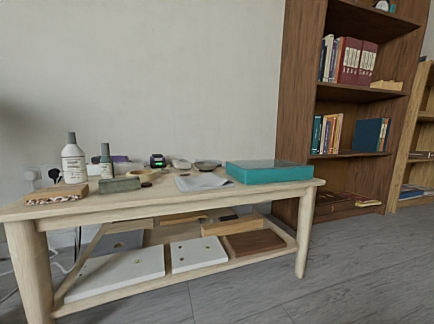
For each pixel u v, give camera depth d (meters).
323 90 0.960
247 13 0.969
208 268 0.550
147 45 0.840
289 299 0.591
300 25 0.911
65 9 0.729
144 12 0.815
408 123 1.181
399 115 1.127
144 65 0.850
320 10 0.803
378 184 1.245
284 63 1.035
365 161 1.314
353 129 1.378
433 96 1.582
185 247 0.628
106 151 0.562
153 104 0.894
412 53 1.069
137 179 0.478
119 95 0.838
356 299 0.599
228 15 0.938
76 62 0.766
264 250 0.628
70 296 0.440
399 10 1.119
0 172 0.751
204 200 0.490
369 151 1.180
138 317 0.532
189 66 0.918
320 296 0.605
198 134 0.997
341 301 0.590
